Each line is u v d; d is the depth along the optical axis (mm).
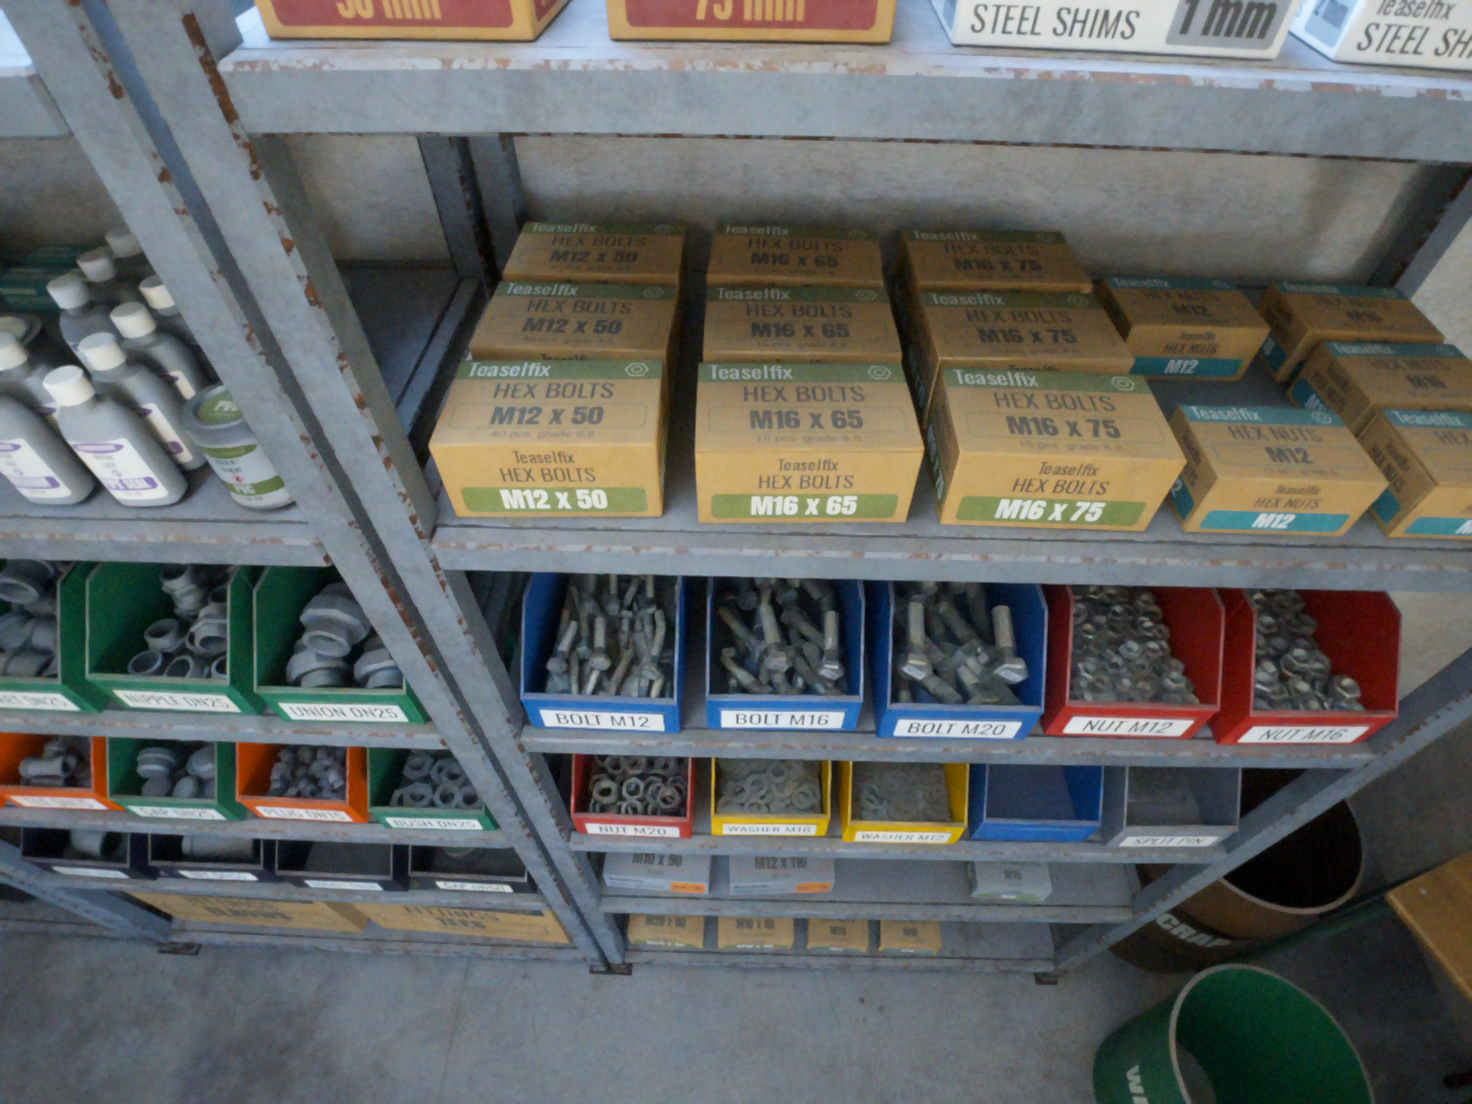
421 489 513
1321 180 712
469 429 498
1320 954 1612
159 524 535
